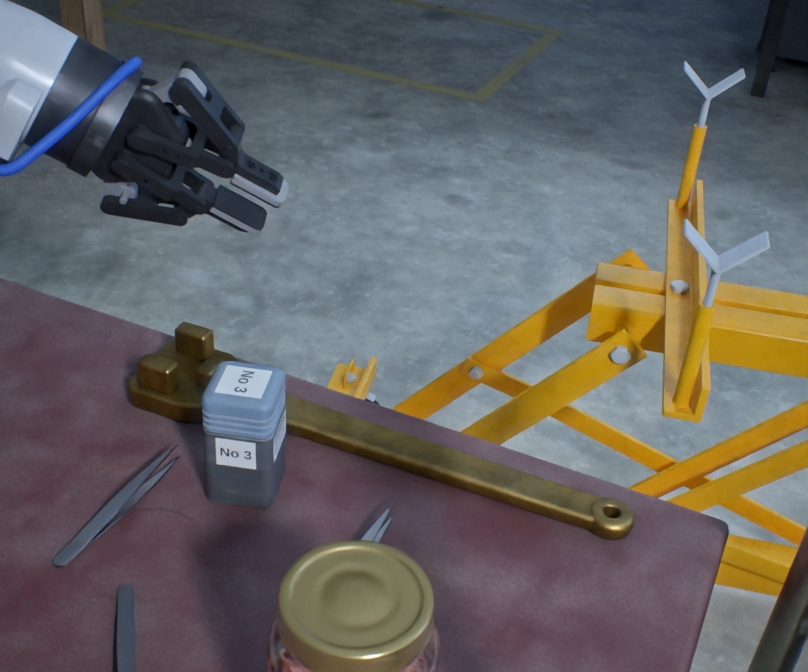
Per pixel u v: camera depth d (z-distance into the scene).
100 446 0.743
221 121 0.670
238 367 0.682
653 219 2.492
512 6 3.858
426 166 2.657
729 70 3.420
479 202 2.507
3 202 2.354
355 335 2.003
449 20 3.670
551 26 3.688
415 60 3.306
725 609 1.489
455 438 0.776
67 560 0.649
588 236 2.399
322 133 2.786
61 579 0.640
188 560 0.659
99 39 2.538
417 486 0.730
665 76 3.332
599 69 3.347
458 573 0.665
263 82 3.065
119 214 0.713
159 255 2.205
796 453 1.311
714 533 0.710
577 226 2.437
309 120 2.853
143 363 0.761
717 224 2.492
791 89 3.307
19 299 0.893
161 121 0.652
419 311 2.089
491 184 2.594
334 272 2.193
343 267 2.212
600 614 0.644
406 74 3.197
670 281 1.285
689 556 0.690
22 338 0.846
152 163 0.677
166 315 2.019
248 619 0.623
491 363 1.507
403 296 2.132
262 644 0.609
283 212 2.401
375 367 1.730
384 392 1.860
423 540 0.687
